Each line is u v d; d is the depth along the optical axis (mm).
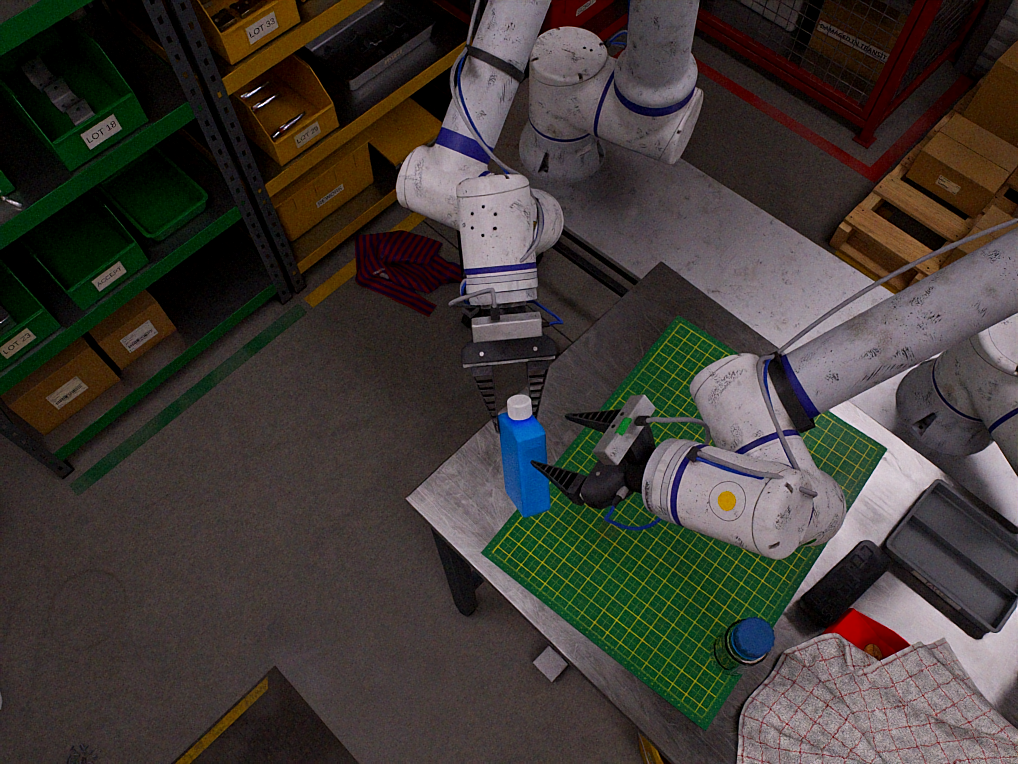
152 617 2258
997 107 2673
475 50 1201
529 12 1184
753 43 3042
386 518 2374
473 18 1206
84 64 1977
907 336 952
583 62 1651
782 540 874
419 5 2609
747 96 3082
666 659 1322
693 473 925
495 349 1143
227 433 2503
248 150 2155
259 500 2405
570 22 3020
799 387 1003
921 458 1470
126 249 2088
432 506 1447
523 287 1111
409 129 2833
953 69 3131
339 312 2688
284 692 2158
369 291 2722
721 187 1862
